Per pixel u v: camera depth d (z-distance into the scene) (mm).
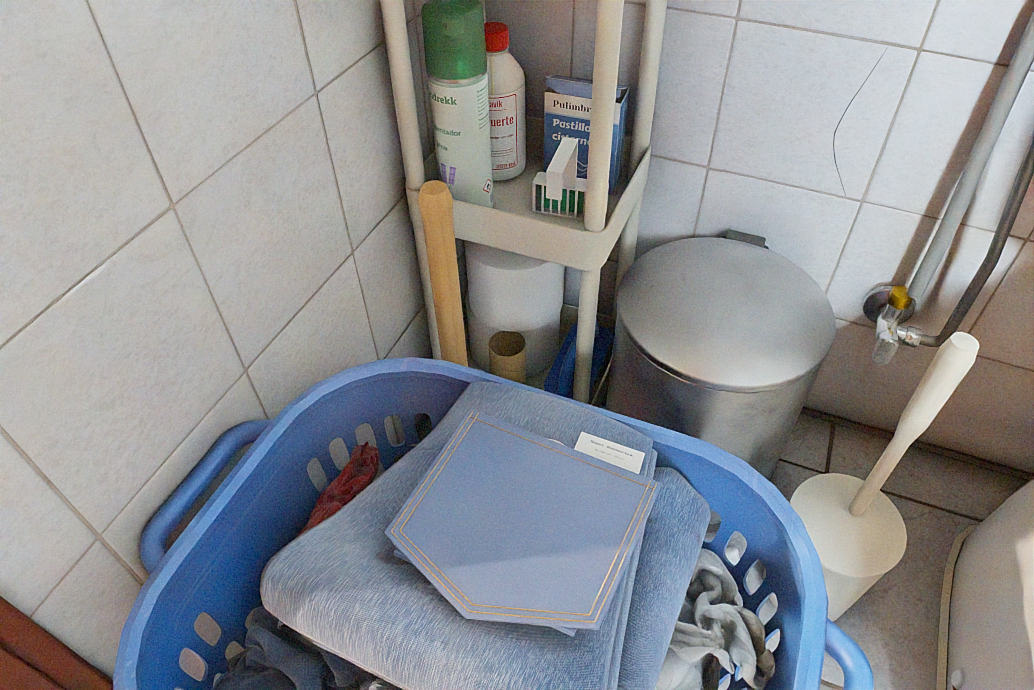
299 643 443
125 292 397
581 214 675
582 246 602
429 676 320
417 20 610
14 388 346
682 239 717
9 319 334
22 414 354
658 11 584
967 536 735
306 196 534
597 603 346
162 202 405
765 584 484
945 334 666
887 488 801
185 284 440
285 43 463
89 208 360
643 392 650
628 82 676
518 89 654
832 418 866
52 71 319
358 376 542
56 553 398
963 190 582
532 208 680
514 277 731
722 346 593
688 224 761
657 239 792
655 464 518
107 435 413
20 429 355
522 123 685
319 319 598
